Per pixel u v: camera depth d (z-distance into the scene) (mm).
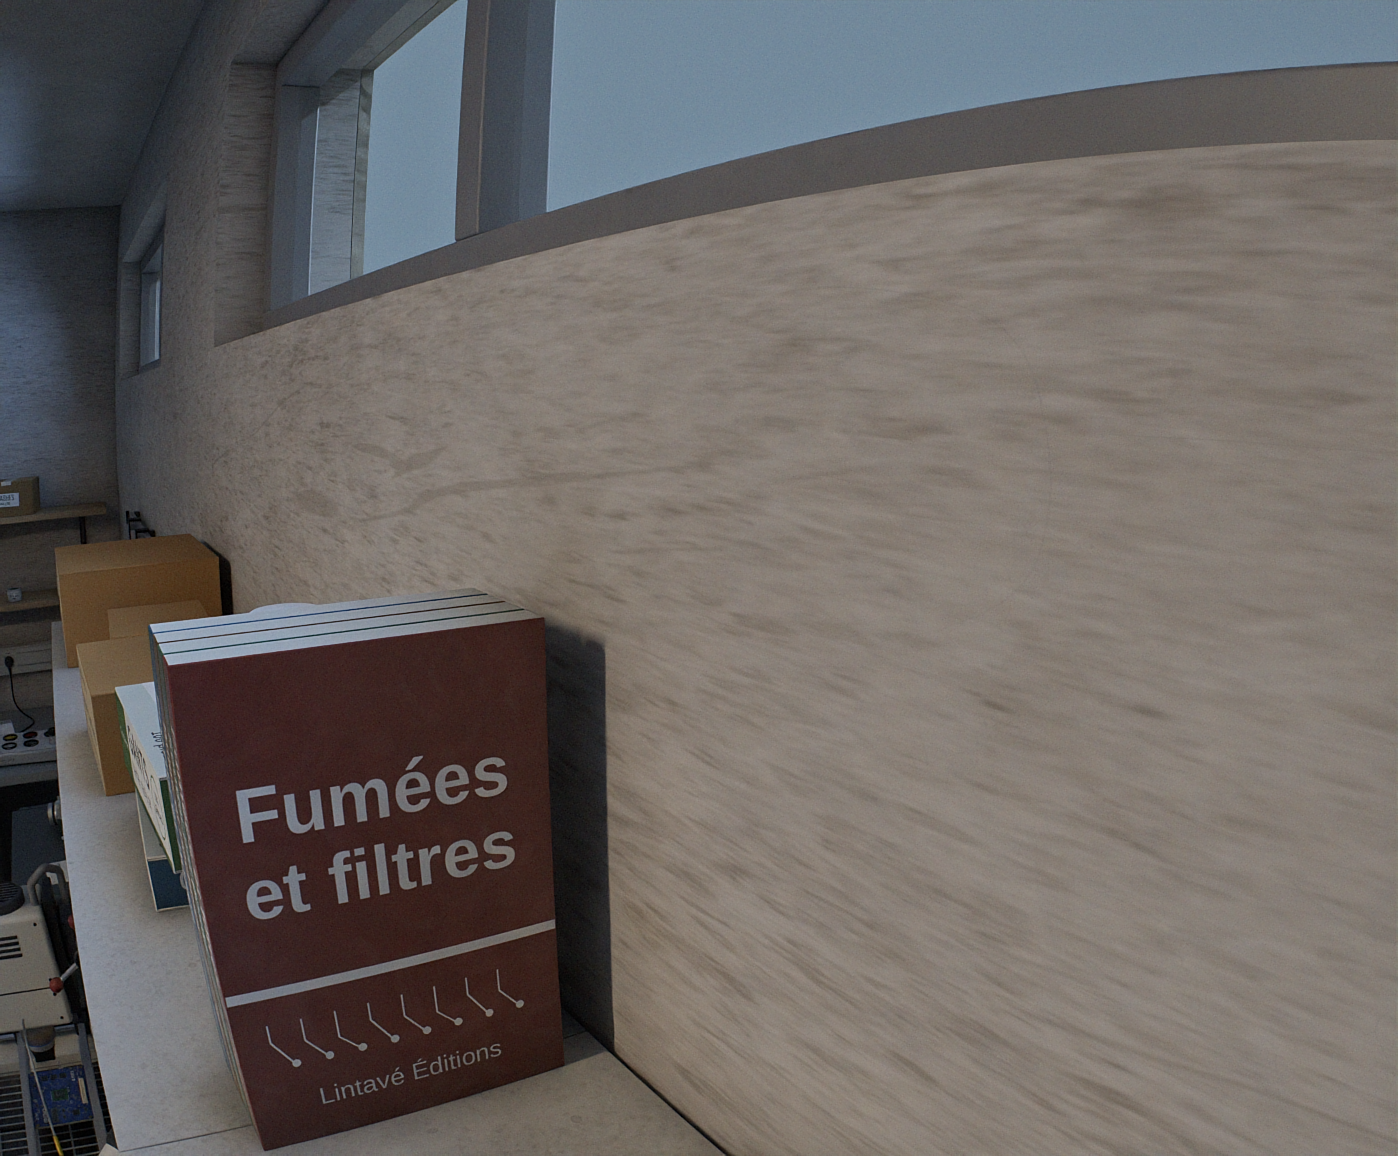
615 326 424
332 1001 399
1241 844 221
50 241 3018
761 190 446
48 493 3193
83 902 583
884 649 317
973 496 283
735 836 391
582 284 443
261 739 368
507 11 673
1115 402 241
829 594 335
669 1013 448
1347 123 232
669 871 433
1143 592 241
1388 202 174
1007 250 262
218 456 1271
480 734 425
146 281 2997
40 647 3211
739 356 360
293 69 1148
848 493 323
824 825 348
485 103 680
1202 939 231
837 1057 353
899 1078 327
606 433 438
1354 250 183
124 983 500
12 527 3124
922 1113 319
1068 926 267
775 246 338
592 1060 485
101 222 3123
